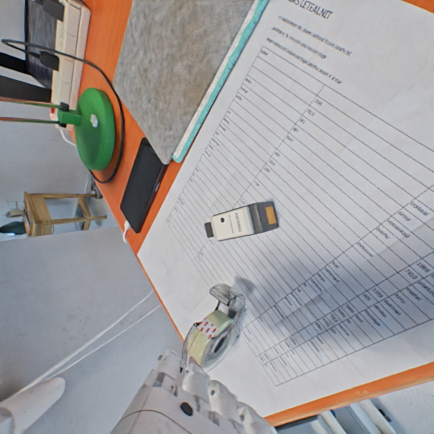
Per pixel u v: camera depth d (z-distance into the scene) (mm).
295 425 704
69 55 415
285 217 209
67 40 423
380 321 167
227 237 207
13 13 1232
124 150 392
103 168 442
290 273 211
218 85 233
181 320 335
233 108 233
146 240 375
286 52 191
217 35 223
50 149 1861
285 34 190
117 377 624
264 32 202
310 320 203
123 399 598
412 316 155
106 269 835
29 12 911
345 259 178
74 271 768
